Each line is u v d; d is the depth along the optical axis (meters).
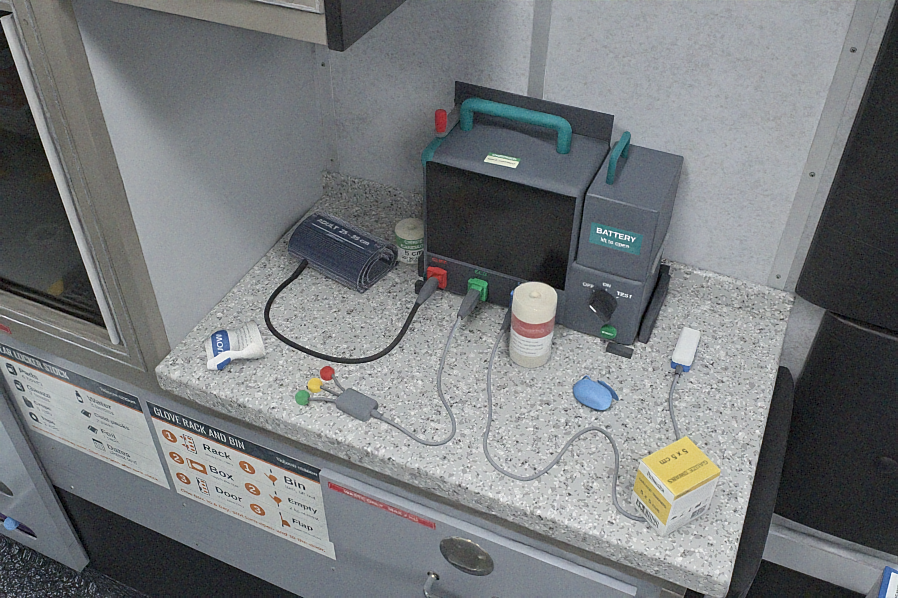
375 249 1.179
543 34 1.057
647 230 0.987
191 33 0.975
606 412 1.033
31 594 1.761
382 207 1.334
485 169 1.034
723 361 1.099
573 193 1.000
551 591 1.026
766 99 0.992
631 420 1.024
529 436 1.005
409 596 1.215
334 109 1.271
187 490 1.304
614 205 0.985
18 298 1.186
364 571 1.225
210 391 1.058
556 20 1.040
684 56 1.001
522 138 1.081
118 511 1.475
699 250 1.157
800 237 1.080
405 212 1.320
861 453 1.194
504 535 1.017
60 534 1.588
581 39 1.042
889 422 1.141
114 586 1.724
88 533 1.606
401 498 1.057
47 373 1.261
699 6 0.959
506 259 1.102
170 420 1.188
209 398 1.068
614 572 0.970
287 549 1.286
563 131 1.033
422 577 1.137
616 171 1.026
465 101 1.071
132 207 0.966
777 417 1.086
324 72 1.234
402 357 1.101
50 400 1.314
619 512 0.927
